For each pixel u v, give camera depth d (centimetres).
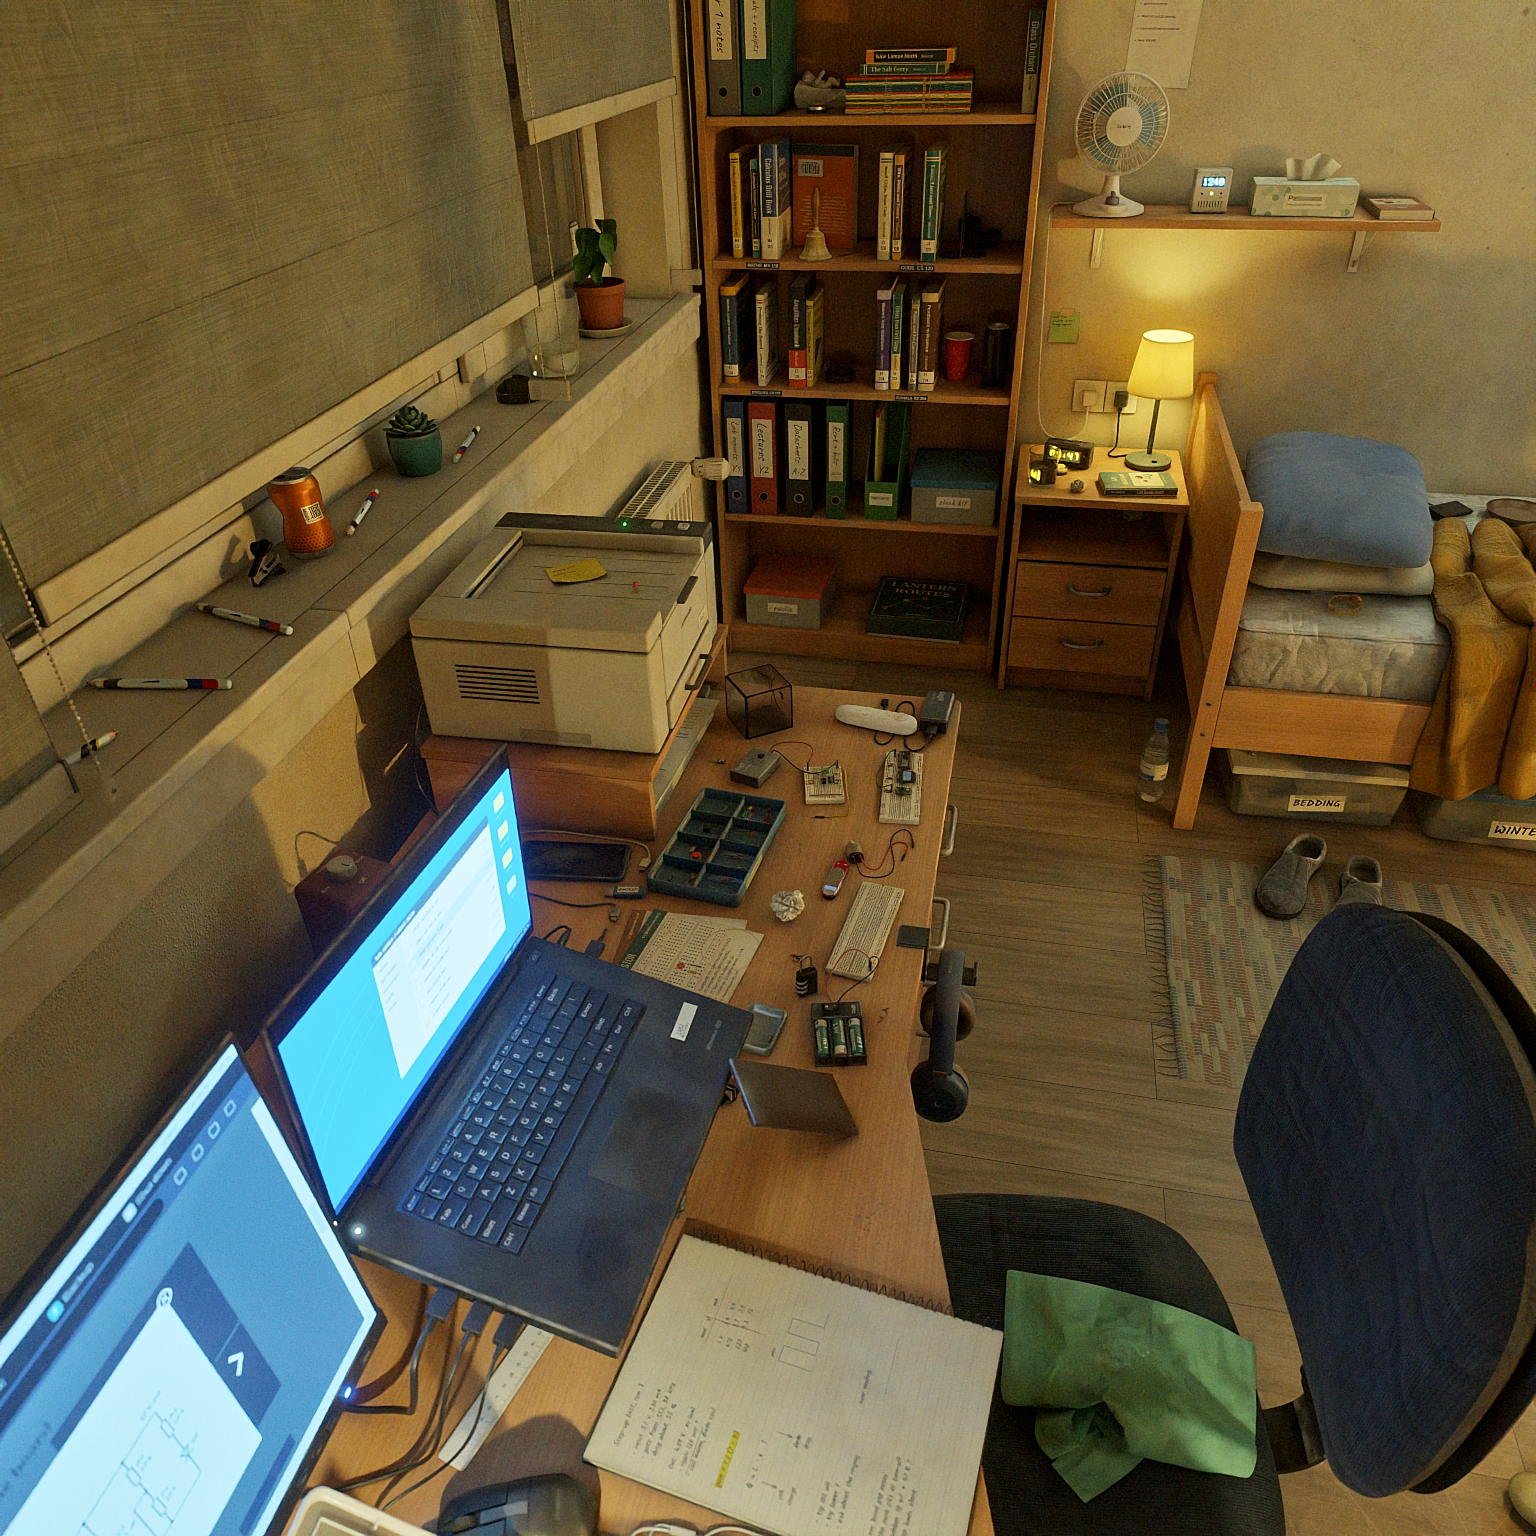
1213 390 299.4
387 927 90.9
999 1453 116.6
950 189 296.0
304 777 150.6
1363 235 284.3
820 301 304.7
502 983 113.3
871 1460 91.1
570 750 156.5
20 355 97.6
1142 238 295.4
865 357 324.0
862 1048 125.0
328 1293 85.8
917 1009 186.2
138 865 115.5
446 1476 92.0
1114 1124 206.9
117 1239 66.4
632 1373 97.3
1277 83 271.5
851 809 163.0
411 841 159.8
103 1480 65.7
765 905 146.8
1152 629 309.2
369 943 88.8
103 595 134.6
